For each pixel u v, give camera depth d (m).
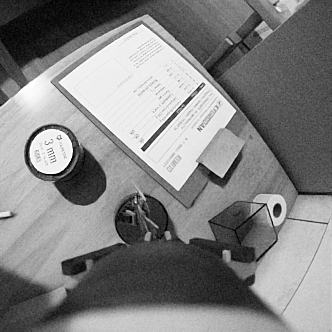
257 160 0.363
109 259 0.052
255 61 0.269
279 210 0.317
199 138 0.318
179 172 0.298
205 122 0.327
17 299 0.191
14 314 0.160
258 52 0.253
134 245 0.061
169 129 0.302
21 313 0.160
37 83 0.247
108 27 1.203
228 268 0.051
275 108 0.308
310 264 0.260
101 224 0.255
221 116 0.341
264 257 0.359
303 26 0.173
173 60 0.325
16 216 0.215
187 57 0.343
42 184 0.235
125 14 1.265
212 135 0.328
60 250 0.229
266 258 0.353
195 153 0.312
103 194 0.262
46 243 0.224
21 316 0.153
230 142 0.317
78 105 0.262
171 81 0.316
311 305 0.199
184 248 0.057
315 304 0.195
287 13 1.885
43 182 0.236
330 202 0.318
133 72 0.296
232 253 0.105
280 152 0.375
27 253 0.212
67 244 0.234
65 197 0.243
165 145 0.297
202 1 1.581
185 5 1.489
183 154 0.304
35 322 0.155
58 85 0.255
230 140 0.318
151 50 0.313
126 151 0.277
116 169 0.273
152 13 1.349
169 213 0.290
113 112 0.277
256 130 0.375
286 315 0.217
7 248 0.202
